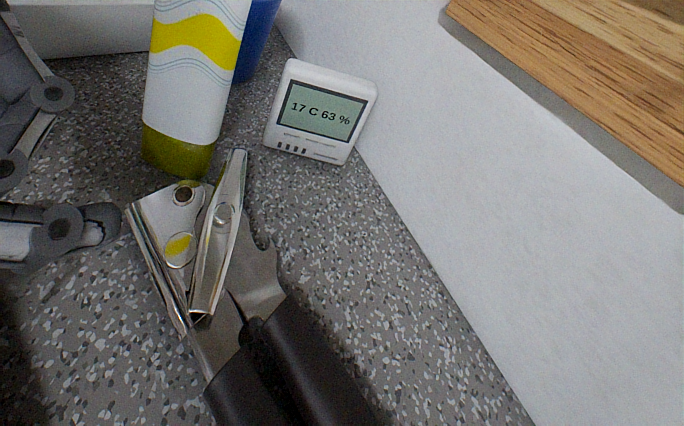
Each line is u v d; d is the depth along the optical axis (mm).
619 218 152
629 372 148
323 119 254
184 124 207
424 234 242
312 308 189
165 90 199
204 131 210
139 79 293
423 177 244
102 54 302
